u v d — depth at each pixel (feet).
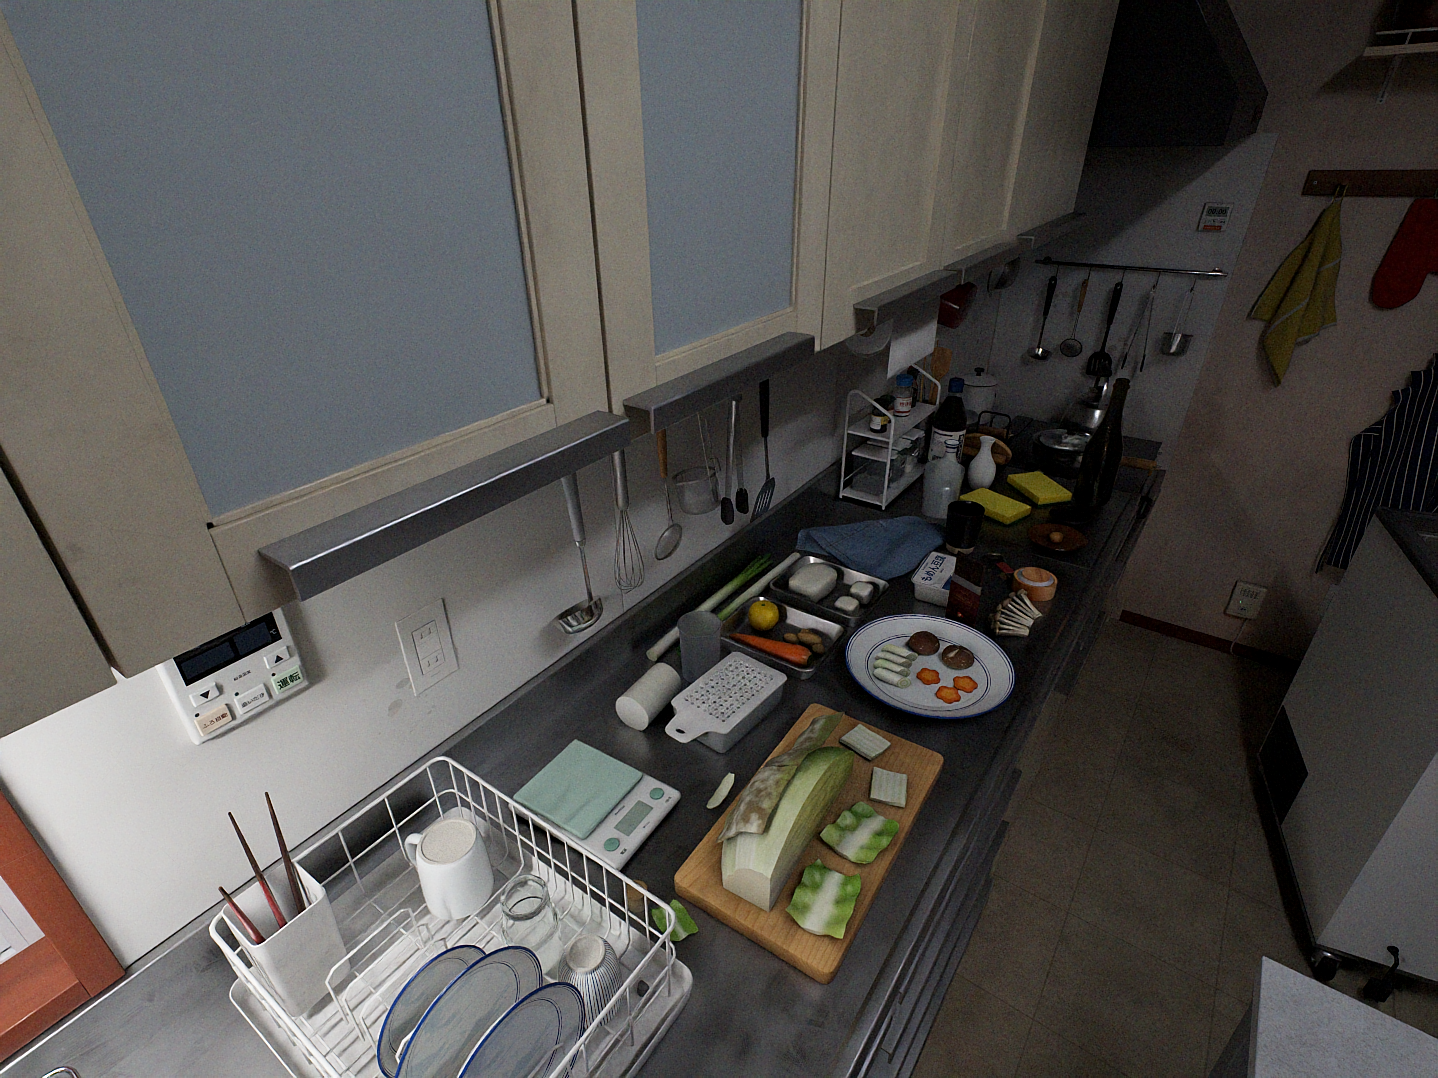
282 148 1.274
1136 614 9.240
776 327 2.672
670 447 4.265
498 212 1.644
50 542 1.165
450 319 1.621
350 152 1.362
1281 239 7.046
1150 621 9.175
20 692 1.173
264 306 1.317
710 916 3.015
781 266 2.633
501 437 1.792
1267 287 7.152
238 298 1.282
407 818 3.138
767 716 4.005
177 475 1.259
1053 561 5.334
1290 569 8.107
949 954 3.922
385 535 1.482
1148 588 9.050
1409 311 6.757
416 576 3.087
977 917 4.678
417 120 1.445
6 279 1.031
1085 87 4.983
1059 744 7.592
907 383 6.058
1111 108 5.330
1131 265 7.789
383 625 3.025
